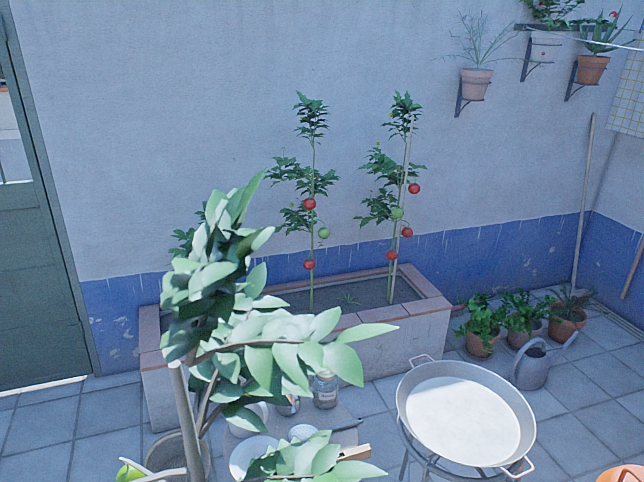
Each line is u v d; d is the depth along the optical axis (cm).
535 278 336.5
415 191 219.7
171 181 216.6
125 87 192.9
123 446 211.9
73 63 183.0
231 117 212.8
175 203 221.9
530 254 323.2
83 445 211.8
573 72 265.8
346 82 223.8
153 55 191.1
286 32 204.5
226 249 53.5
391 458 210.1
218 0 190.2
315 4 203.4
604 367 268.3
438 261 296.6
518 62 251.2
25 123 186.6
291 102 219.1
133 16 182.8
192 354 62.1
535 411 237.2
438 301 250.7
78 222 210.6
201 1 188.3
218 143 216.1
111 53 185.8
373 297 259.6
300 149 231.1
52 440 213.8
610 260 315.9
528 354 258.2
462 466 207.4
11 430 218.1
